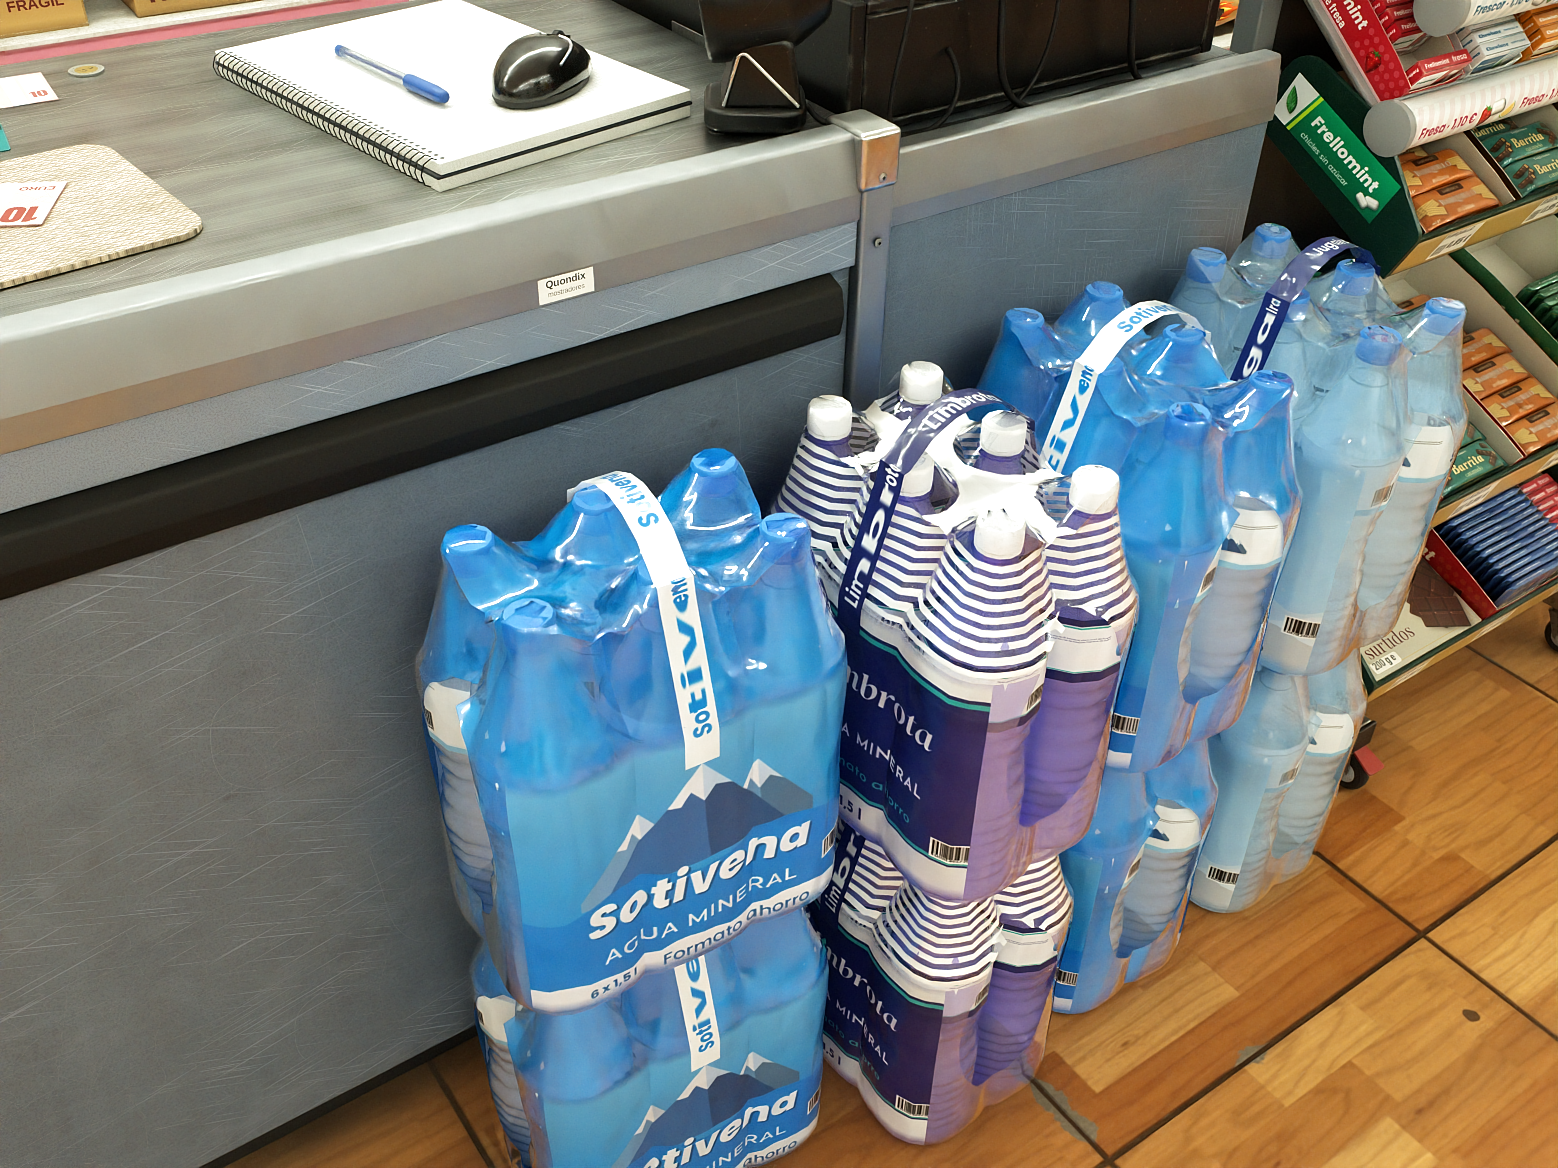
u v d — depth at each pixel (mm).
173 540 875
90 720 927
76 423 817
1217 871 1501
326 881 1116
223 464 877
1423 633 1641
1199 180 1326
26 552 825
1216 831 1476
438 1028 1283
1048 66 1219
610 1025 1107
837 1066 1360
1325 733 1451
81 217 916
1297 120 1416
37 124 1049
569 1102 1093
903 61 1127
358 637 1016
